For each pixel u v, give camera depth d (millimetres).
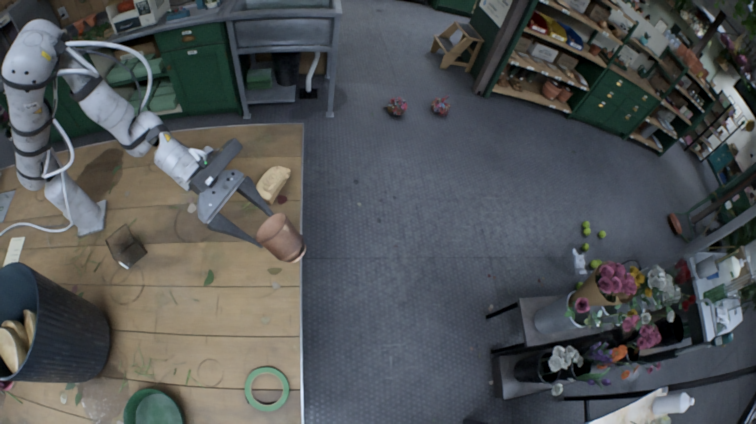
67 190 622
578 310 876
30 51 214
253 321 730
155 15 1284
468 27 2350
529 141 2343
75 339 500
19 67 213
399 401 1502
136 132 519
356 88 2384
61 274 728
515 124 2414
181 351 687
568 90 2373
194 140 936
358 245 1822
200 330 711
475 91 2495
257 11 1380
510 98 2582
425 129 2245
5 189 832
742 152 2312
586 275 1865
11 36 1103
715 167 3185
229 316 730
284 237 626
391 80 2471
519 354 1505
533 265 1858
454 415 1480
